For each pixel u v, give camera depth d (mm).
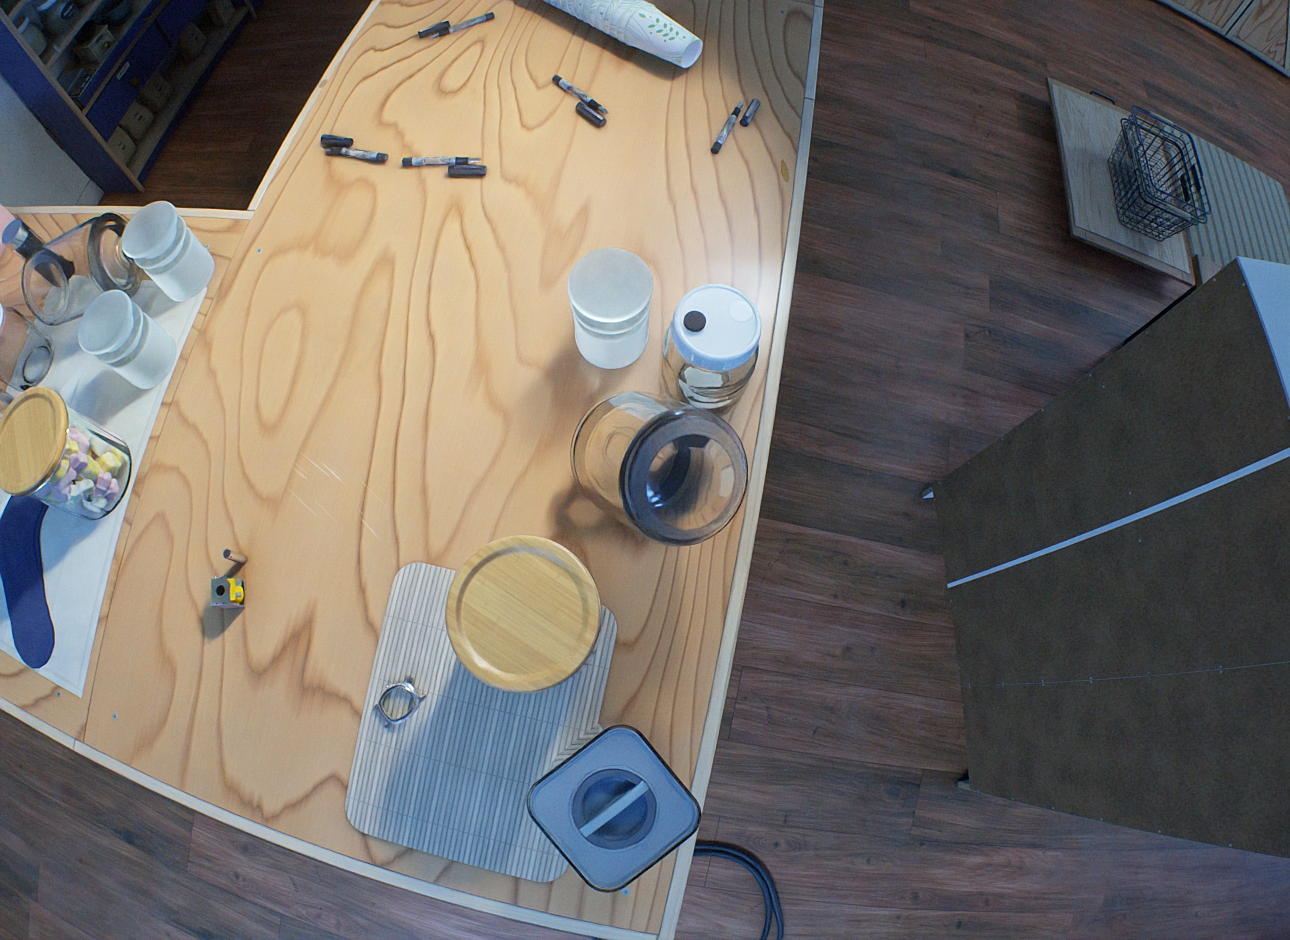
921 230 2097
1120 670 1030
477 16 1033
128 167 2028
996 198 2153
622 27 961
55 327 870
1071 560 1182
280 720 748
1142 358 932
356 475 824
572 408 852
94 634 759
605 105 978
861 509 1859
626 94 985
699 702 771
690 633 790
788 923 1584
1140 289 2094
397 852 716
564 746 751
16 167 1627
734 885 1609
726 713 1720
